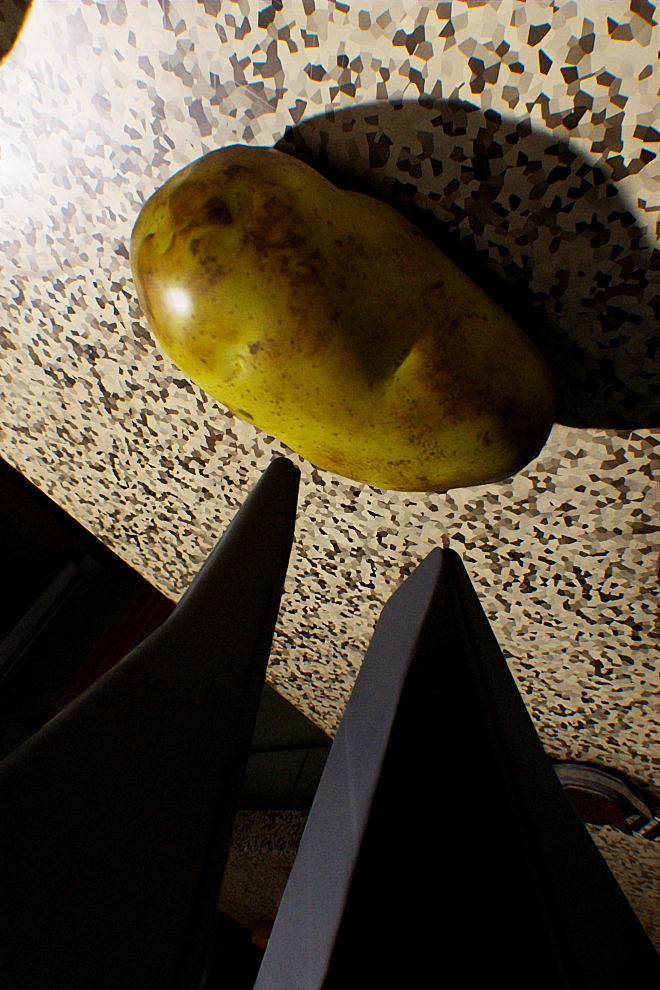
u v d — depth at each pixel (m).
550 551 0.205
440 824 0.053
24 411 0.251
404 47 0.127
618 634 0.220
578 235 0.140
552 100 0.125
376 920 0.054
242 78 0.142
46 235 0.189
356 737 0.070
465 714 0.056
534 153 0.132
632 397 0.160
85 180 0.172
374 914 0.055
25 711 1.430
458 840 0.050
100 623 1.561
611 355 0.155
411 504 0.212
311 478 0.220
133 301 0.195
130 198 0.171
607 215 0.135
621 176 0.129
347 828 0.064
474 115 0.131
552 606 0.222
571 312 0.151
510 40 0.121
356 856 0.061
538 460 0.183
